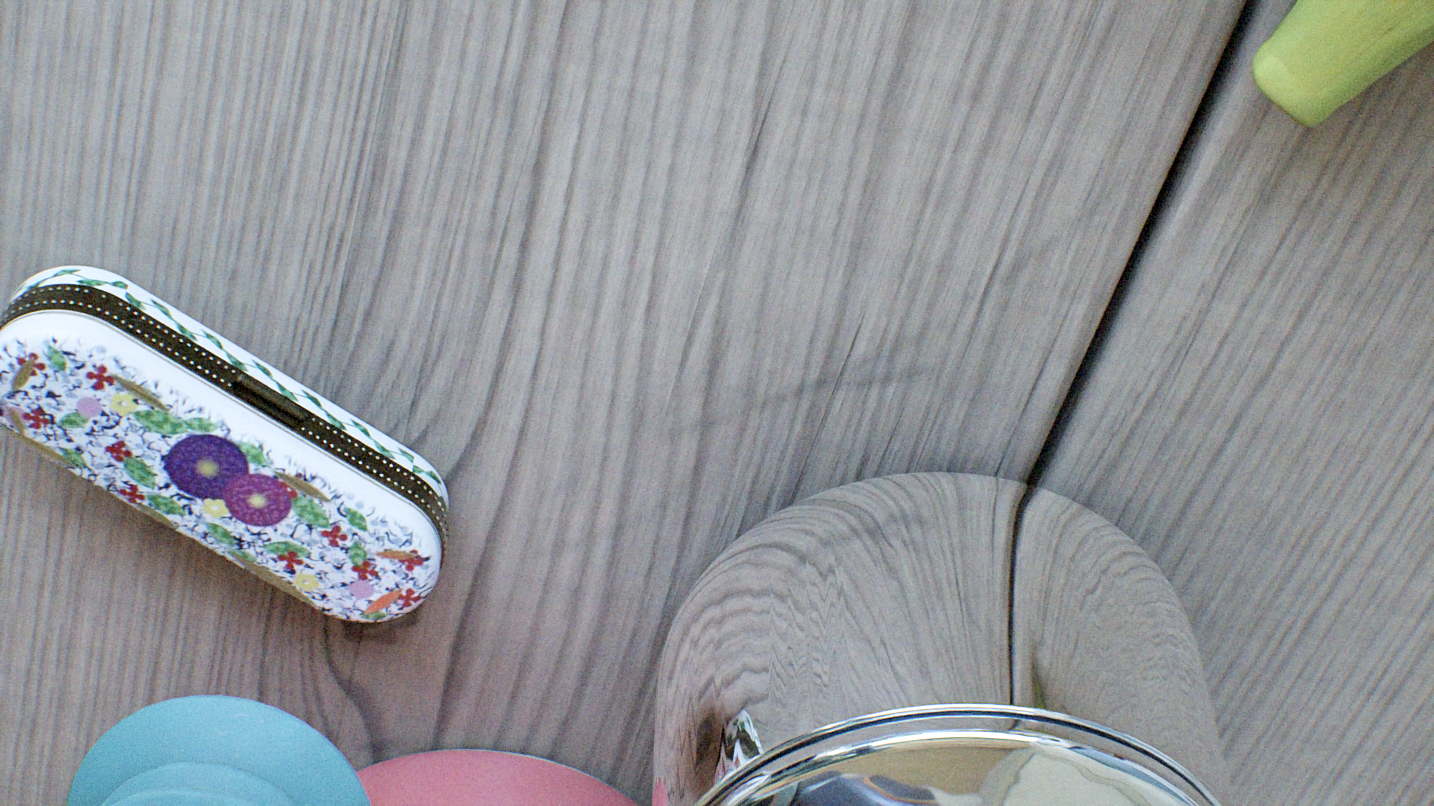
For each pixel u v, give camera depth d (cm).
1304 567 36.8
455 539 36.5
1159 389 34.5
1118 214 32.6
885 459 35.4
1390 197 32.4
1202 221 32.7
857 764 30.5
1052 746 30.4
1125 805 30.9
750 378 34.4
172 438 32.8
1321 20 29.1
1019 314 33.7
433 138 31.9
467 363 34.3
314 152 32.0
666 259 33.1
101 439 32.8
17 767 39.8
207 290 33.5
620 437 35.2
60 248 33.0
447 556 36.7
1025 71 31.2
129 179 32.3
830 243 32.9
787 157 32.0
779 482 35.7
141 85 31.3
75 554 36.7
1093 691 31.4
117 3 30.6
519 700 38.7
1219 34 30.8
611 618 37.5
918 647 31.6
